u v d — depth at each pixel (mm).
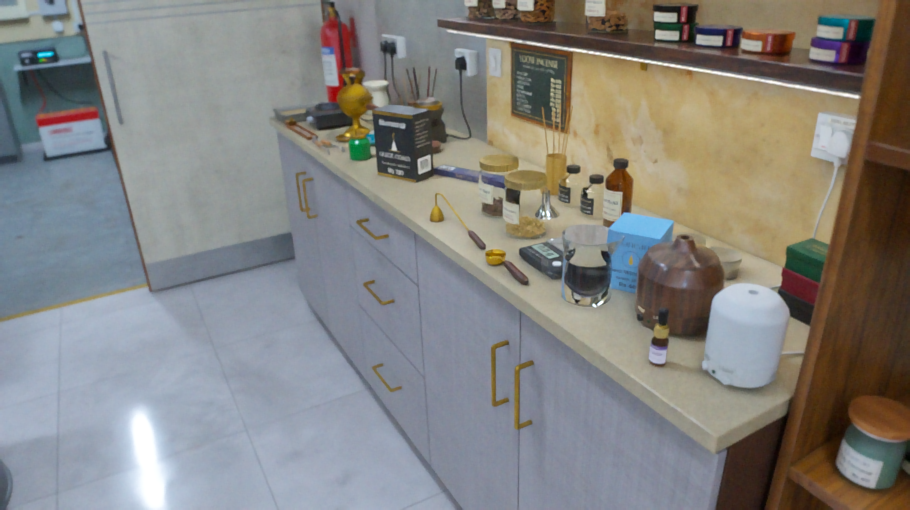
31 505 1882
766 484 923
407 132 1677
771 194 1186
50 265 3489
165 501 1895
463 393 1511
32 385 2454
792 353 933
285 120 2417
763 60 946
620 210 1344
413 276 1617
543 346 1141
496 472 1451
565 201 1515
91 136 5650
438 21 1787
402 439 2125
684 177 1365
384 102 2486
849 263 749
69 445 2131
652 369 920
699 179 1330
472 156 1939
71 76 5807
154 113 2860
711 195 1312
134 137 2854
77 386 2443
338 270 2231
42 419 2260
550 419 1180
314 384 2420
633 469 988
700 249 994
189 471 2010
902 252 813
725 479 850
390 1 2455
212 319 2891
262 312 2936
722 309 847
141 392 2399
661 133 1393
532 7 1484
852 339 827
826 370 820
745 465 865
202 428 2201
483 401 1422
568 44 1327
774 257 1212
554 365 1123
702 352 954
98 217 4161
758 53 1012
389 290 1804
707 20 1218
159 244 3076
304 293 2821
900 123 698
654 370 917
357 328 2192
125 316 2939
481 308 1323
